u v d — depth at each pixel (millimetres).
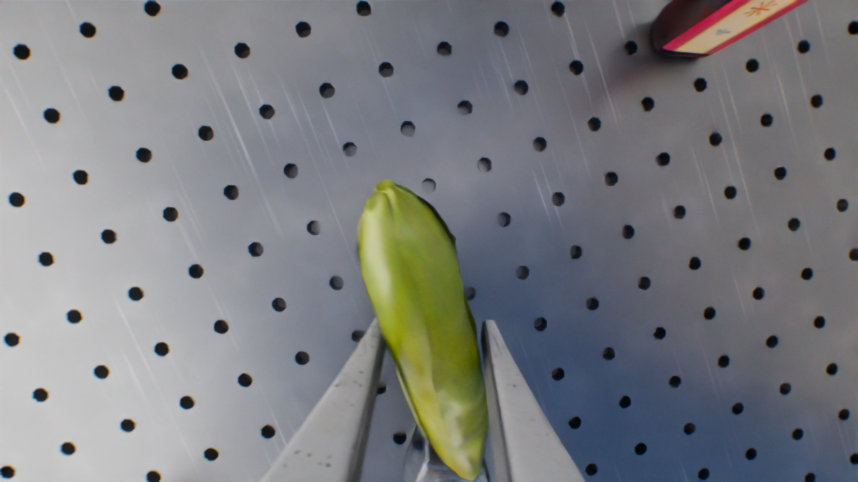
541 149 294
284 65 263
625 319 300
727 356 310
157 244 266
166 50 256
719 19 230
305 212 273
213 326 274
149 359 272
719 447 316
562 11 281
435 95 273
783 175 303
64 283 263
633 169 290
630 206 292
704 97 290
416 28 268
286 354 280
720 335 308
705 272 302
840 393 322
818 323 320
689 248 299
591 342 299
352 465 87
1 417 267
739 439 317
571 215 289
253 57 261
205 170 265
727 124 293
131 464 277
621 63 283
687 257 300
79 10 250
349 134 271
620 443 308
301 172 270
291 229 273
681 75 287
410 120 273
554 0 275
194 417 278
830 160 304
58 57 251
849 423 325
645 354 304
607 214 291
